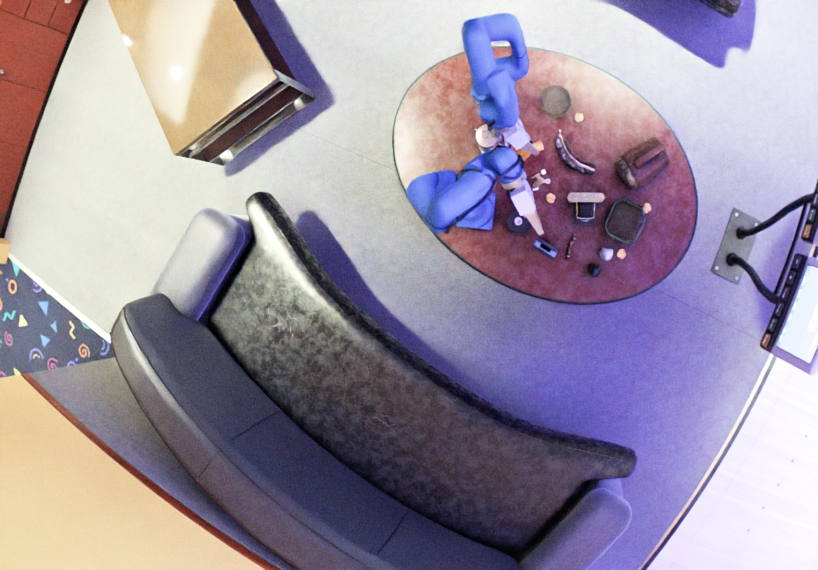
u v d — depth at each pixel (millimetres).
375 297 2727
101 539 1646
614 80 1886
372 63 2836
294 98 2807
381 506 2027
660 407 2118
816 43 1889
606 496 1718
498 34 1637
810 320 1131
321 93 2932
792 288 1263
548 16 2500
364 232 2779
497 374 2458
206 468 1971
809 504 1621
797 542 1595
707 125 2152
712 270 2084
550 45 2489
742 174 2061
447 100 2139
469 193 1575
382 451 2200
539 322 2407
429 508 2084
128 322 2218
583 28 2427
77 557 1503
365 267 2761
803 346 1120
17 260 3752
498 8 2601
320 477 2059
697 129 2173
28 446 1947
